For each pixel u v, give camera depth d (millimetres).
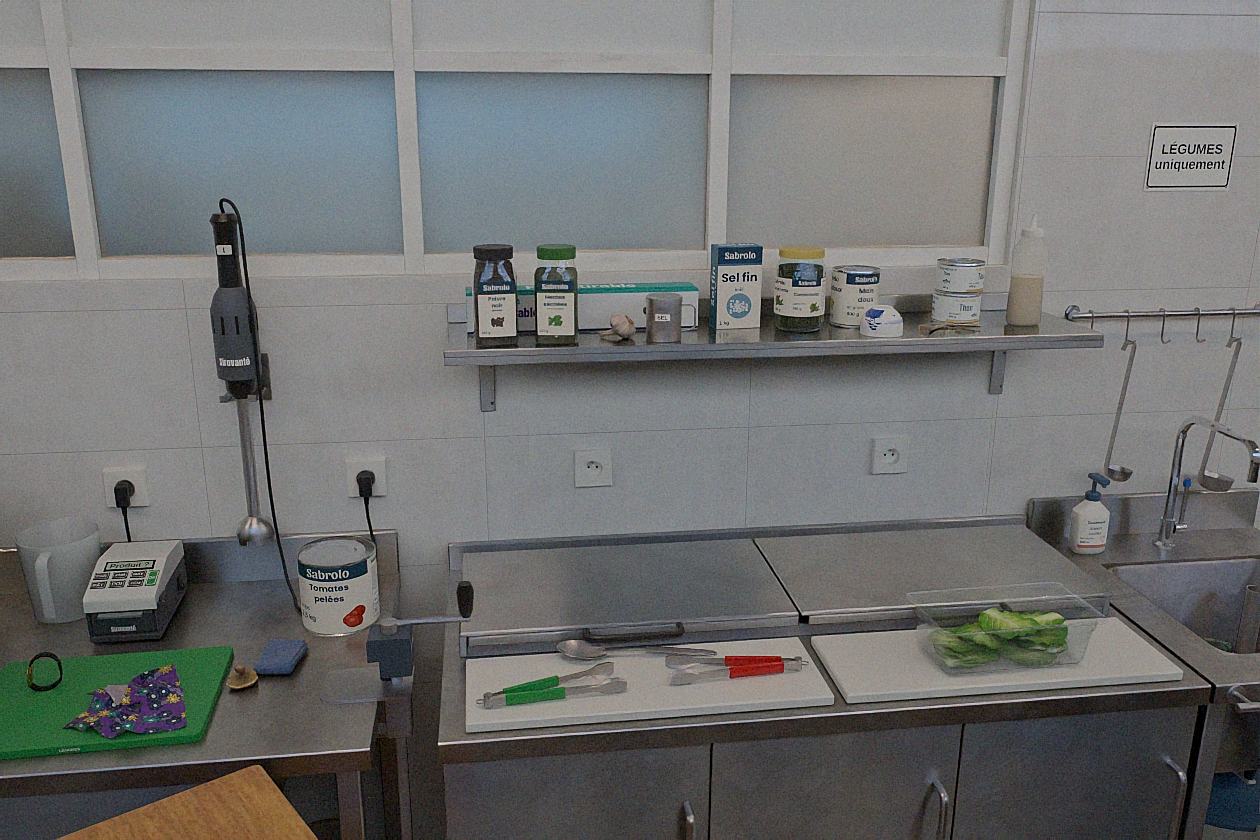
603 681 1818
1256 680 1919
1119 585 2301
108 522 2263
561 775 1782
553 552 2320
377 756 2509
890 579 2193
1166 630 2102
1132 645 2002
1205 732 1979
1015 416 2490
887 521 2494
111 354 2167
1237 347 2446
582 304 2133
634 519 2430
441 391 2283
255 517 2219
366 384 2257
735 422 2397
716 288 2161
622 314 2074
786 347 2069
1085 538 2445
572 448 2361
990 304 2390
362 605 2074
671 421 2375
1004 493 2544
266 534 2216
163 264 2152
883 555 2311
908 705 1834
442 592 2415
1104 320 2453
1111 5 2250
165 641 2043
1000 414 2483
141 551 2123
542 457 2357
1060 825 1960
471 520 2376
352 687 1872
